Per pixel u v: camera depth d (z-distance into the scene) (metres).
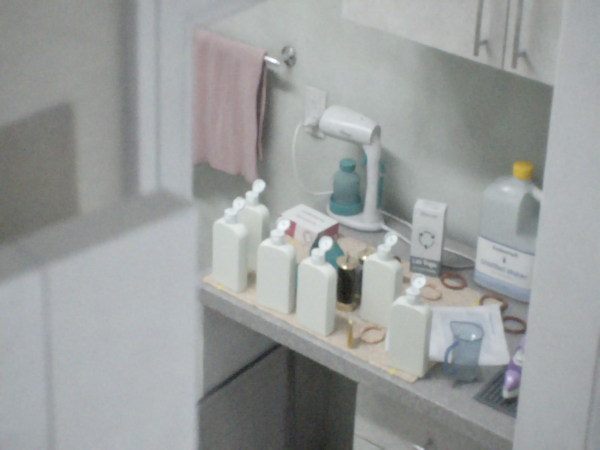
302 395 3.679
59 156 0.967
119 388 0.800
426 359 2.817
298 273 2.941
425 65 3.296
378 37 3.363
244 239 3.048
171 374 0.829
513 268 3.100
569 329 2.043
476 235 3.342
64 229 0.769
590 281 1.995
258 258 3.002
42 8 0.916
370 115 3.449
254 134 3.609
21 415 0.752
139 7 0.972
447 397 2.775
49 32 0.927
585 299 2.009
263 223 3.125
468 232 3.355
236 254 3.052
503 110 3.189
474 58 2.832
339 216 3.415
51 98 0.945
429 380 2.826
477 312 3.062
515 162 3.081
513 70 2.780
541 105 3.119
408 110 3.367
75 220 0.779
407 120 3.378
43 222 0.971
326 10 3.444
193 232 0.805
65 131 0.965
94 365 0.780
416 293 2.773
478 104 3.229
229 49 3.585
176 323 0.818
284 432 3.597
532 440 2.147
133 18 0.976
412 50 3.308
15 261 0.735
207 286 3.117
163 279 0.799
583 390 2.058
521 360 2.763
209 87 3.658
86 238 0.761
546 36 2.709
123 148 1.021
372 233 3.381
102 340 0.779
